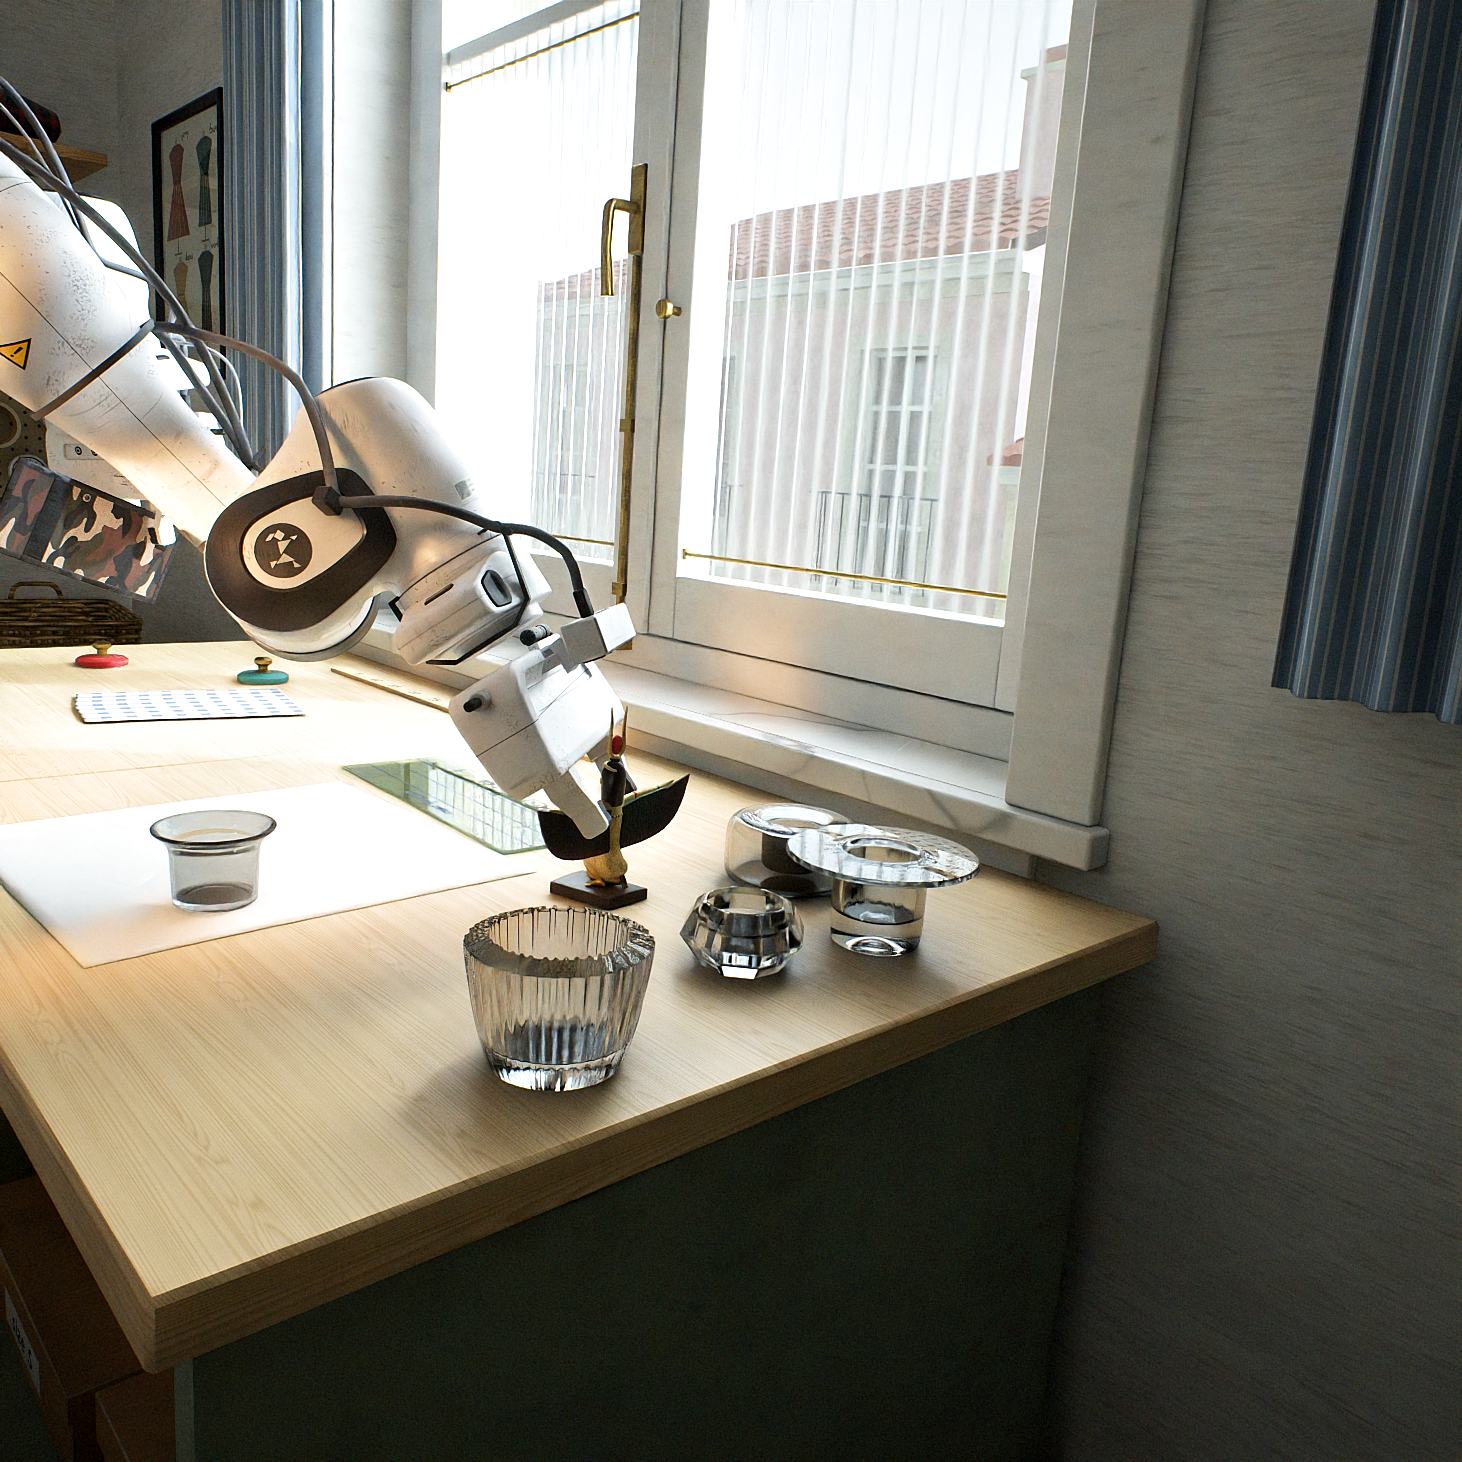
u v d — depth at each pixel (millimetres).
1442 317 637
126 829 898
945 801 983
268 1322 435
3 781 1006
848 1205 698
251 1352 455
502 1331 538
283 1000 636
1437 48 640
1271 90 777
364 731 1285
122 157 2483
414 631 707
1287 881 810
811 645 1283
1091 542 881
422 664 1664
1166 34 809
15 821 901
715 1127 578
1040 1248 868
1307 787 796
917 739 1283
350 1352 485
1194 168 819
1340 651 703
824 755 1091
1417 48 639
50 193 1059
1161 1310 907
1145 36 820
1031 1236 856
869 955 755
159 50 2274
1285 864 810
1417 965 754
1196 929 862
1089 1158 943
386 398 742
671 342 1414
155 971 660
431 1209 475
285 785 1052
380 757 1176
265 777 1073
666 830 996
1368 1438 800
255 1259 430
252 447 1880
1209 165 811
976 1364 837
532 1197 509
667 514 1445
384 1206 465
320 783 1066
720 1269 631
